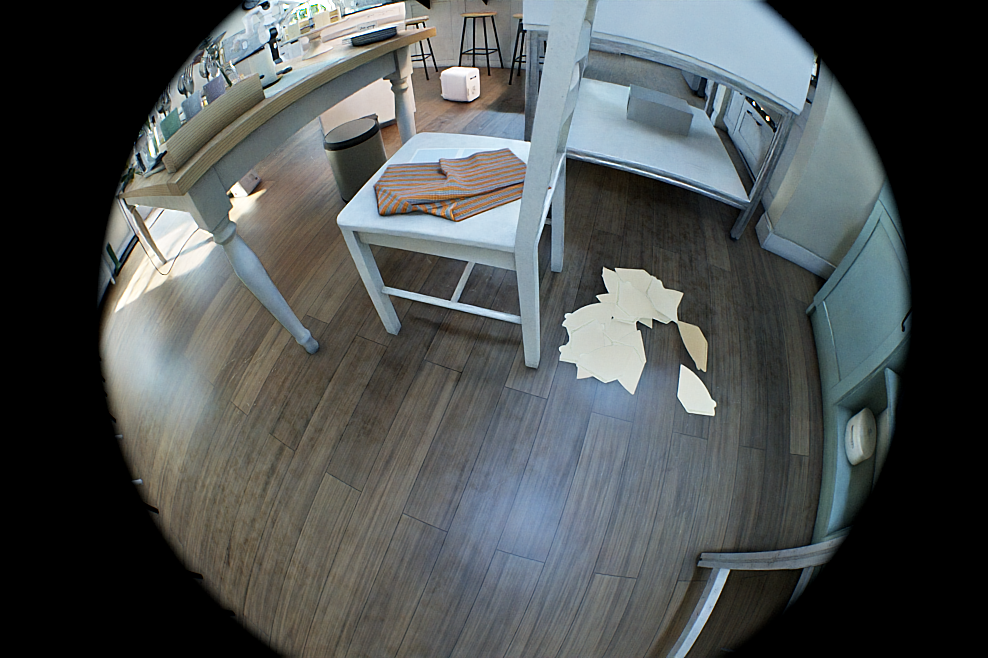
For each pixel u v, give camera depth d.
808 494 0.634
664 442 0.813
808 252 1.125
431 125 1.860
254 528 0.631
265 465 0.754
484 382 0.928
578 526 0.702
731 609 0.475
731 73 0.703
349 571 0.612
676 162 1.204
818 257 1.107
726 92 1.798
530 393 0.909
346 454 0.800
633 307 1.044
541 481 0.773
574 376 0.935
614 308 1.053
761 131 1.327
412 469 0.788
